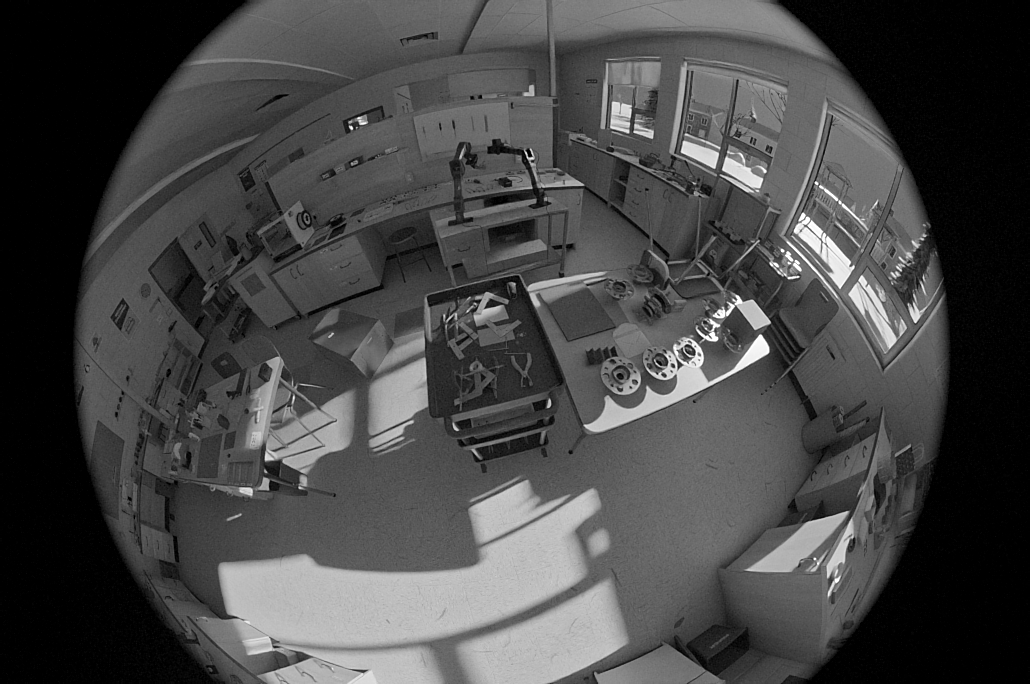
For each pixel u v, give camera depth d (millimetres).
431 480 1341
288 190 1546
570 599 902
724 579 719
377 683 443
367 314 2188
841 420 704
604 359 895
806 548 332
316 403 1656
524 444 1344
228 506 1010
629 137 2690
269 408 855
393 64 2157
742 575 595
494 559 1071
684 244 2257
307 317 2253
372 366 1753
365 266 2045
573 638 745
